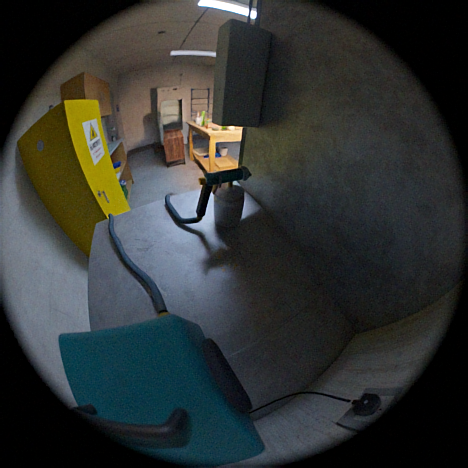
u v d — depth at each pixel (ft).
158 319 0.408
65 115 0.649
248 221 1.737
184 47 3.378
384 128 0.341
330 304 1.070
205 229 1.603
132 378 0.214
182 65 6.503
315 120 0.782
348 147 0.652
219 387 0.300
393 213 0.482
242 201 1.456
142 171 8.187
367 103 0.348
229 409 0.204
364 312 0.736
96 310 0.803
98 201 2.219
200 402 0.207
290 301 1.117
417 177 0.252
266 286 1.214
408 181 0.324
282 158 1.290
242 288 1.192
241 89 0.963
